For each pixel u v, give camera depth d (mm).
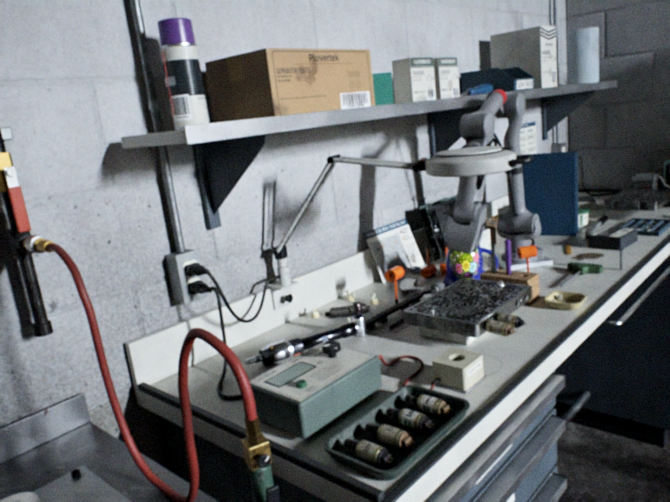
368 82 1266
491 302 1221
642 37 2456
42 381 1021
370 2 1607
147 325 1168
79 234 1050
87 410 1069
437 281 1617
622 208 2088
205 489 1119
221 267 1294
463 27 1981
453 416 913
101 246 1083
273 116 1046
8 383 980
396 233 1752
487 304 1212
